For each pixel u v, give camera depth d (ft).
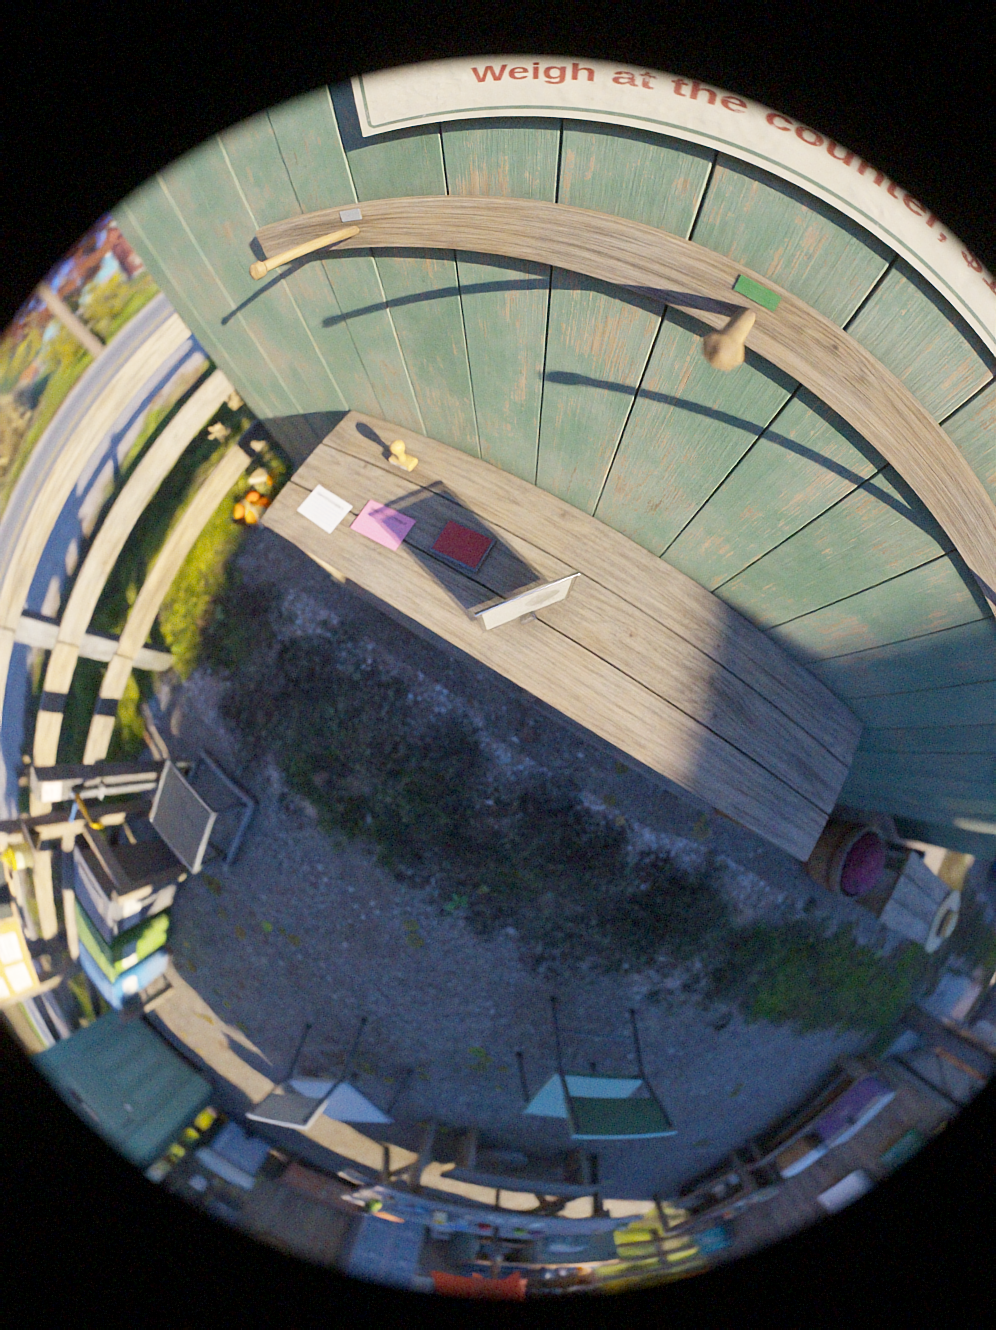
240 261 0.903
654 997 4.559
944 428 0.455
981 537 0.550
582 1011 4.546
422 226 0.706
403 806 4.925
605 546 2.381
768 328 0.637
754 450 1.188
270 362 2.154
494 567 2.361
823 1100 3.215
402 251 0.904
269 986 4.488
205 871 4.728
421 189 0.539
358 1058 4.333
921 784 2.161
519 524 2.395
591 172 0.374
